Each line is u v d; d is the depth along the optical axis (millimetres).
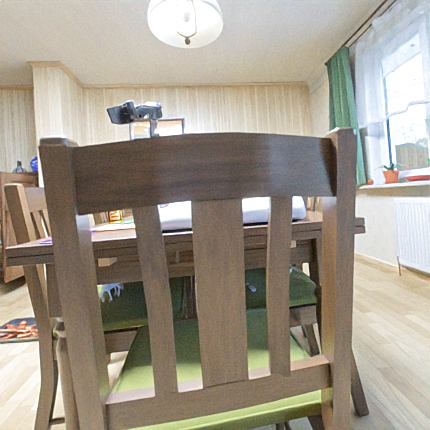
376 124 2730
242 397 370
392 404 968
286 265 365
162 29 1461
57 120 2983
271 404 451
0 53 2755
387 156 2611
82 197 308
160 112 1323
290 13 2445
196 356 609
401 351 1271
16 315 2041
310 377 398
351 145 350
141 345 661
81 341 324
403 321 1547
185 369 555
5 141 3477
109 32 2536
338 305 381
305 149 349
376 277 2324
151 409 357
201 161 315
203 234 331
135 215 317
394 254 2457
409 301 1804
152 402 357
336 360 393
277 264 363
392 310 1693
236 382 369
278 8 2367
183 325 743
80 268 312
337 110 2890
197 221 326
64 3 2139
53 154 291
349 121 2765
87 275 325
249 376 380
